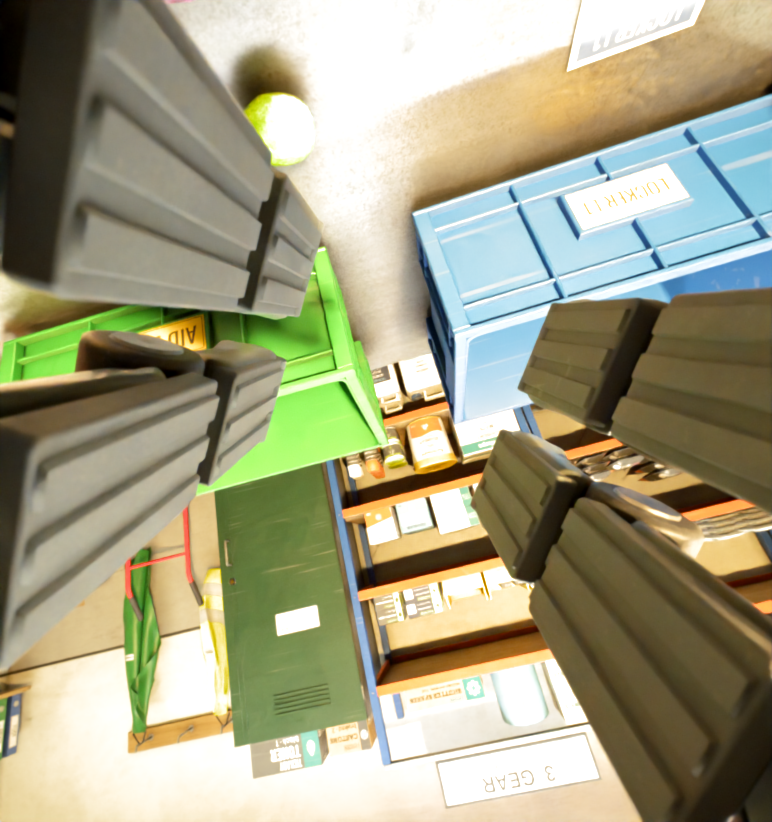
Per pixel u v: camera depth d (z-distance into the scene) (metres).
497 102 0.356
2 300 0.431
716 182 0.390
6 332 0.475
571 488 0.061
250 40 0.277
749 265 0.488
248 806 2.097
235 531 2.087
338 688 1.769
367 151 0.370
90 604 2.610
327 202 0.411
